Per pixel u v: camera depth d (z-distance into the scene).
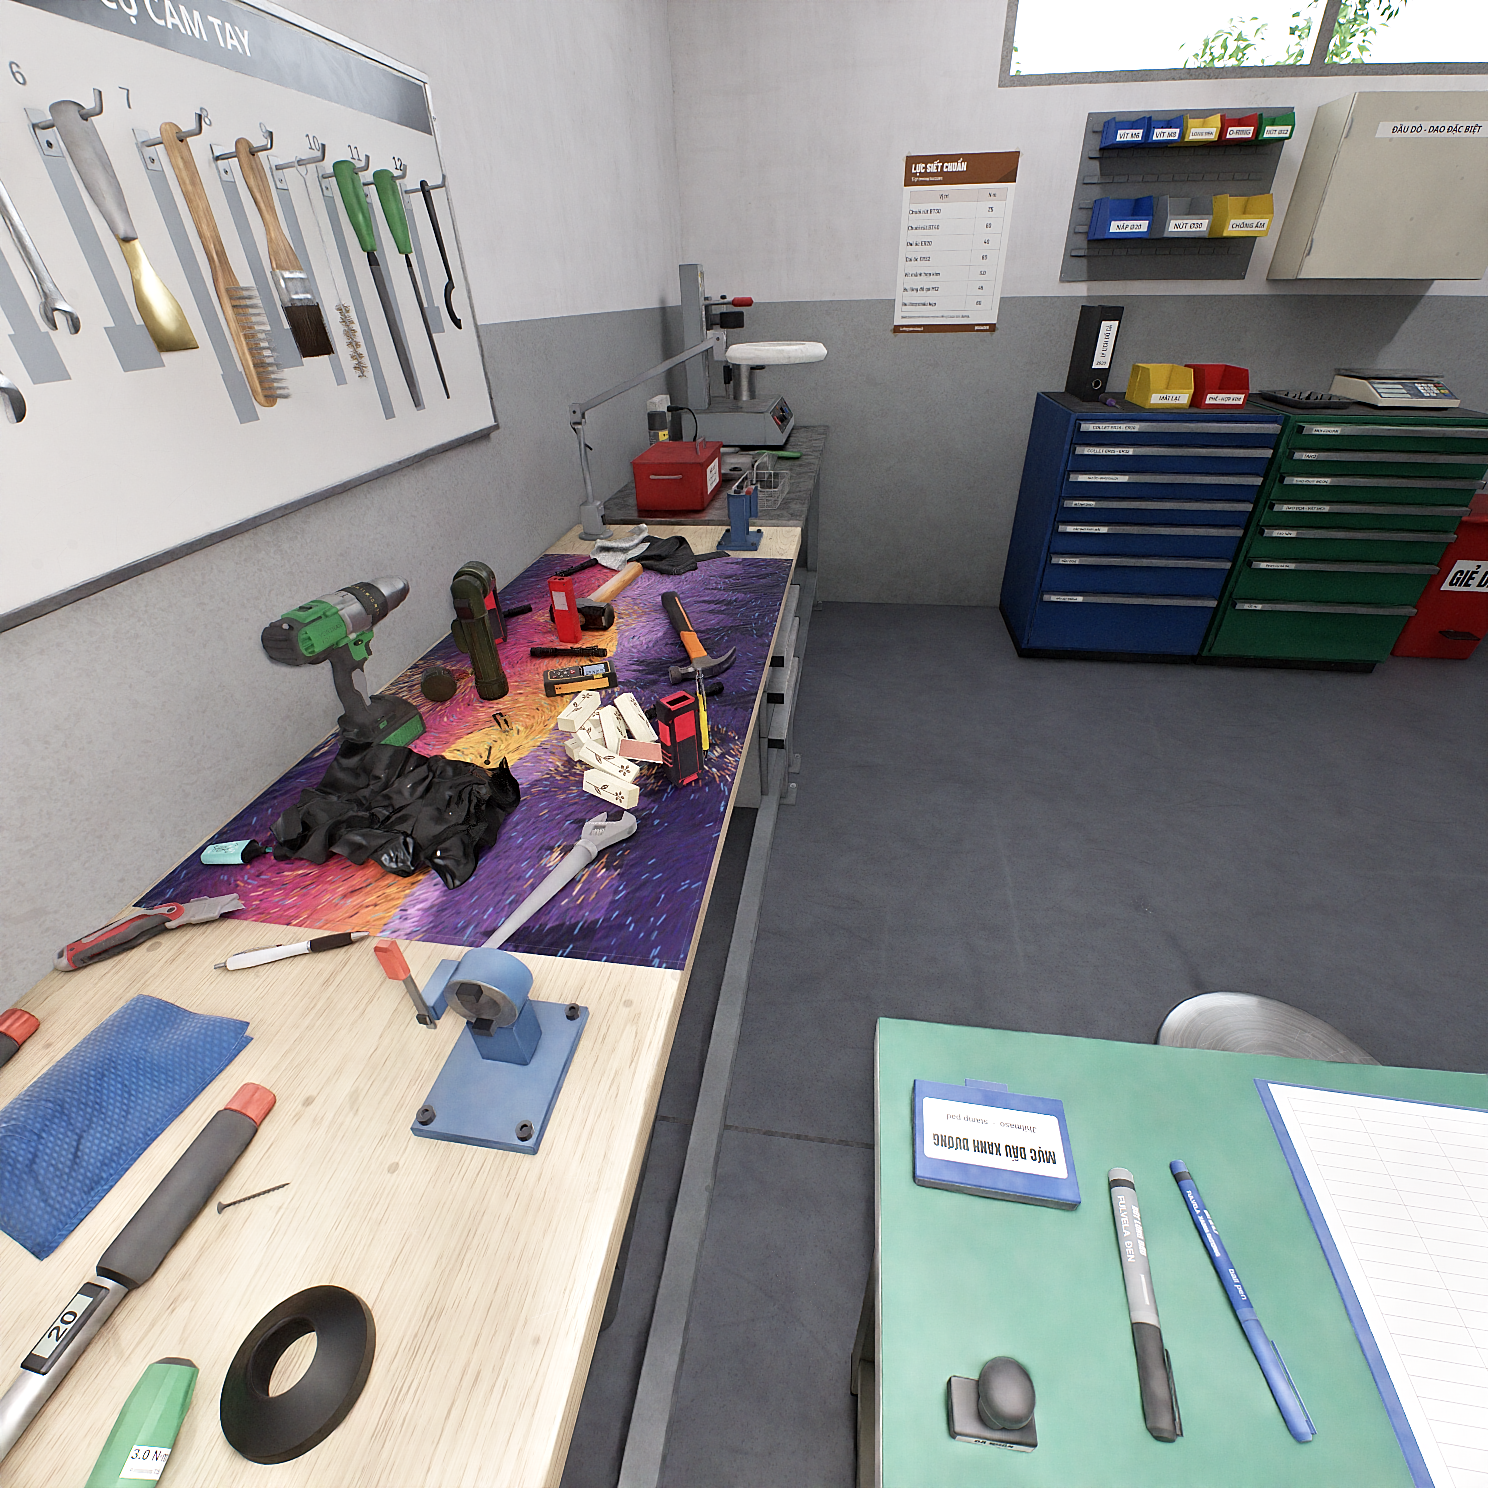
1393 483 2.289
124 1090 0.525
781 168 2.560
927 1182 0.460
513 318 1.454
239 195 0.773
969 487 3.115
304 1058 0.556
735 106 2.474
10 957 0.610
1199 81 2.252
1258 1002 0.970
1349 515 2.399
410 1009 0.594
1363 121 2.080
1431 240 2.214
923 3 2.247
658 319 2.485
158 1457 0.341
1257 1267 0.417
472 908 0.691
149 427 0.694
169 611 0.746
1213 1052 0.539
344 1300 0.403
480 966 0.489
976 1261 0.427
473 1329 0.404
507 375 1.446
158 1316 0.409
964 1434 0.349
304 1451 0.356
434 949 0.649
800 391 2.992
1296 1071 0.523
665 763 0.836
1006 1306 0.407
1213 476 2.371
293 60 0.829
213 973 0.630
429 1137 0.498
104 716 0.684
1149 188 2.427
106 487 0.656
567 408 1.756
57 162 0.589
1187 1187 0.449
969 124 2.409
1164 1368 0.369
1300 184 2.328
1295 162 2.329
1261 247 2.477
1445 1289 0.398
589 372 1.884
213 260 0.708
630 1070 0.543
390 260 1.038
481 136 1.283
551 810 0.819
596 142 1.823
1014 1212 0.450
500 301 1.397
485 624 0.987
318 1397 0.362
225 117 0.747
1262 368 2.689
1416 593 2.511
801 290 2.777
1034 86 2.325
